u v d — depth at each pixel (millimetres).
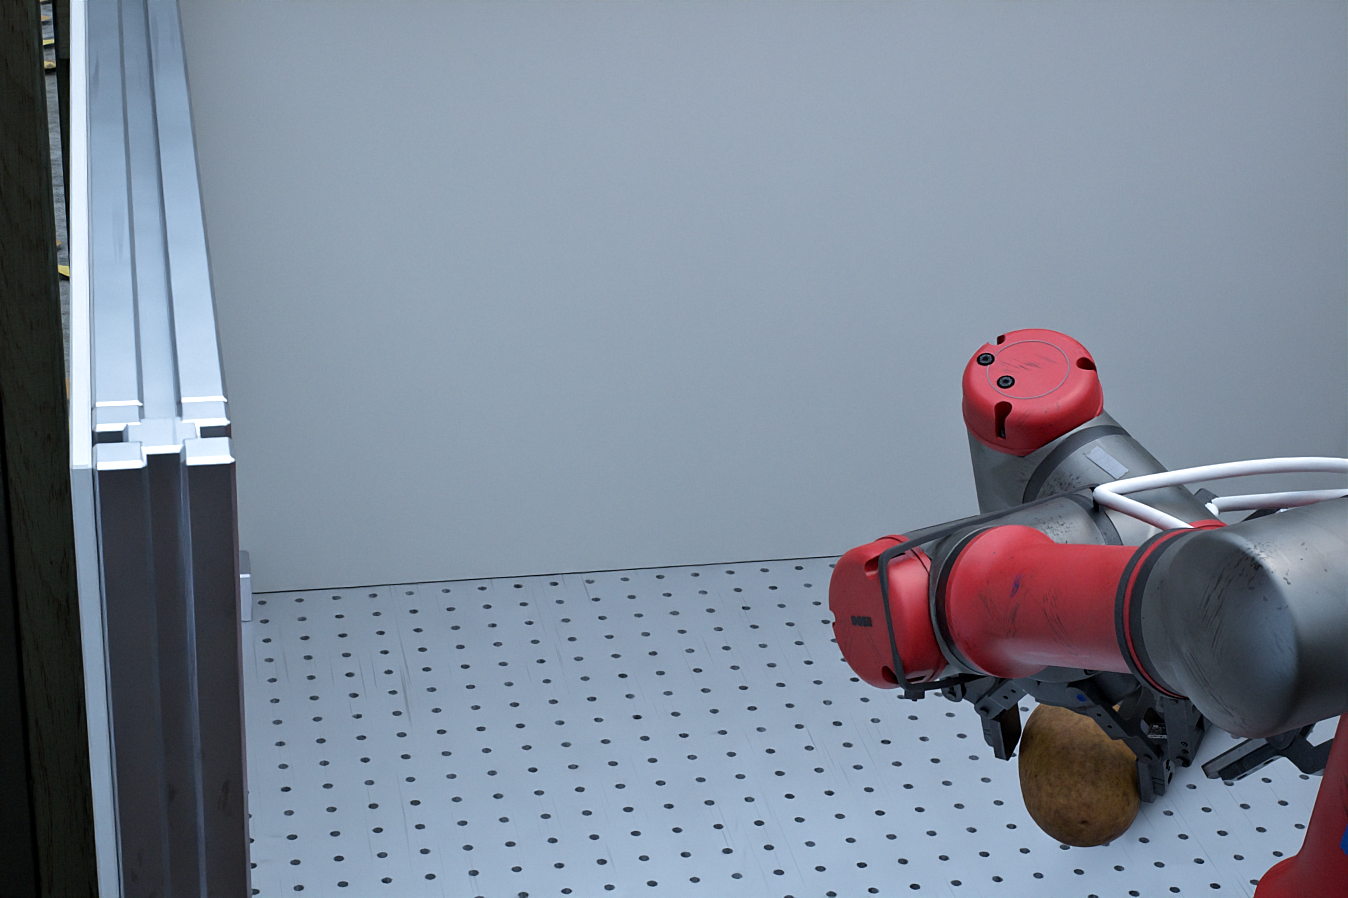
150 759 793
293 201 1692
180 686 794
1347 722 1022
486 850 1552
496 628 1783
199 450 758
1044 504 1146
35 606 2056
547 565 1848
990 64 1750
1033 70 1758
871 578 1099
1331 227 1858
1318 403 1921
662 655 1760
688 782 1626
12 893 2168
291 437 1765
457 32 1665
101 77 1047
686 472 1838
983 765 1657
